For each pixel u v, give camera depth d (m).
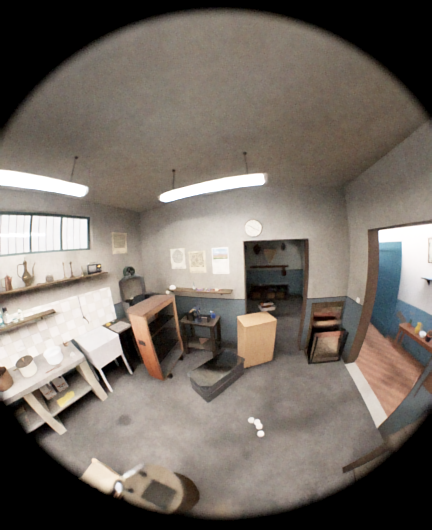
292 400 1.212
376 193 0.973
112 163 1.007
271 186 2.051
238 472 0.398
